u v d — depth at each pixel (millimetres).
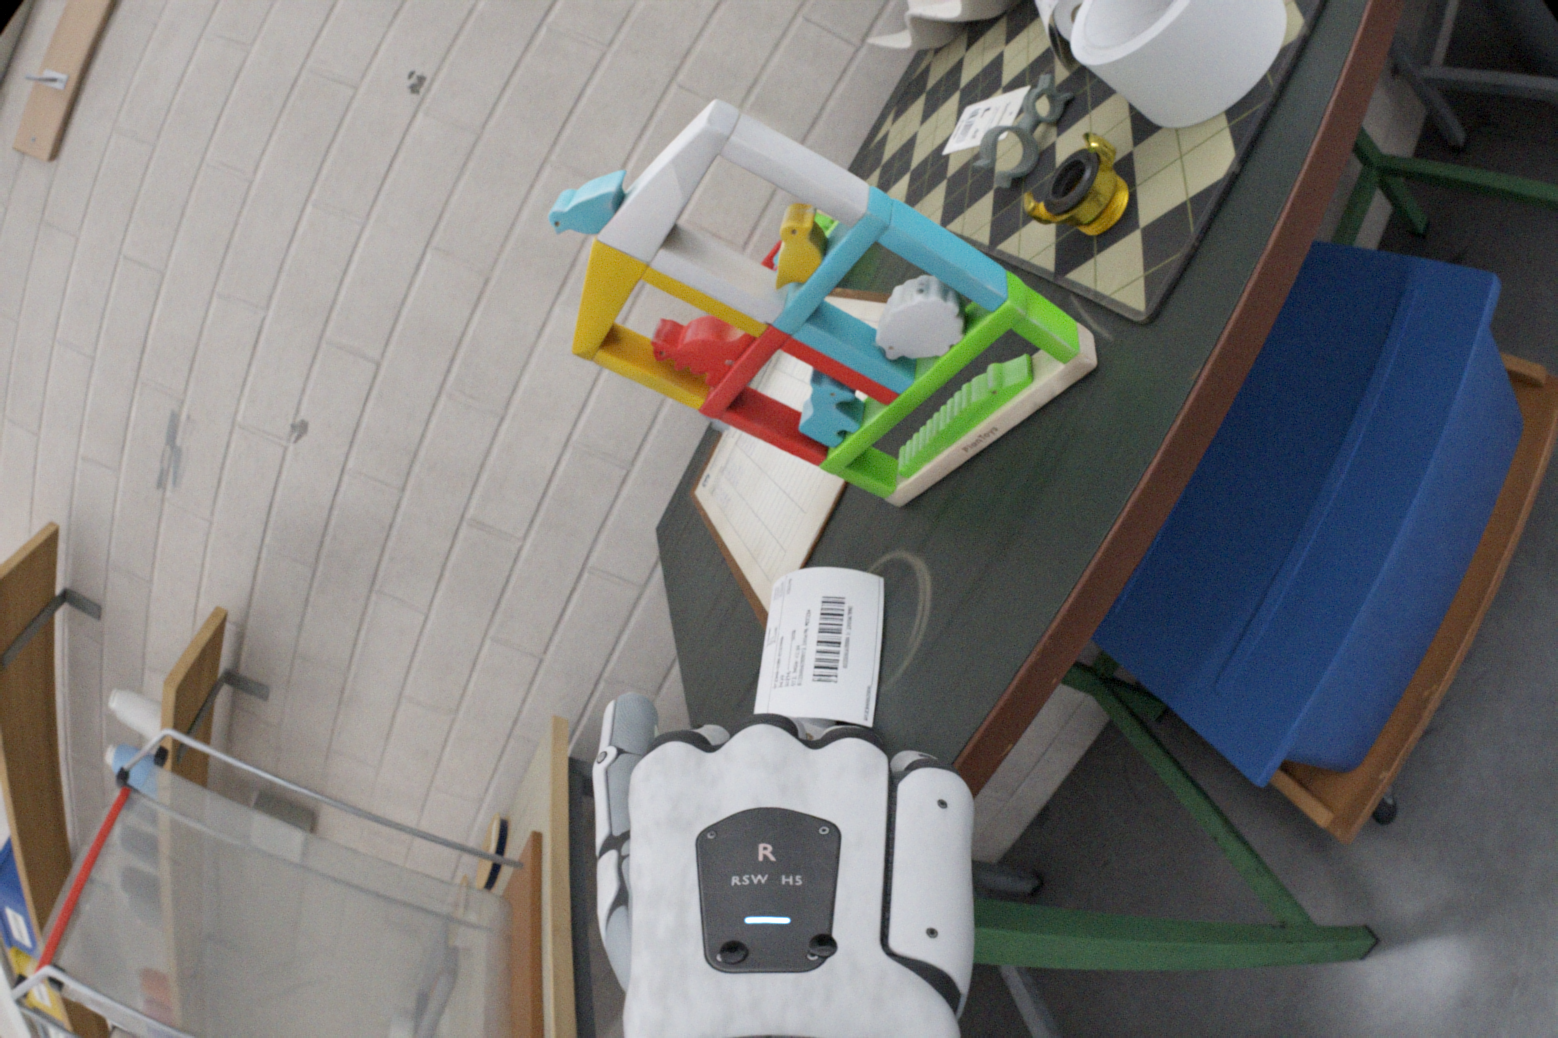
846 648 389
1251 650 631
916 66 710
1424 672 642
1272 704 592
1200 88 276
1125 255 321
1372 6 212
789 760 180
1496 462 582
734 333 348
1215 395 268
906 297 315
